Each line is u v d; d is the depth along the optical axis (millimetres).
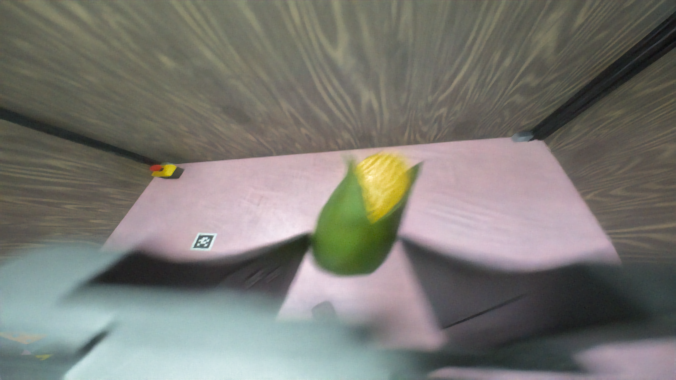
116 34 286
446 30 262
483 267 53
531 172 446
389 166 124
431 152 543
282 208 557
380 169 123
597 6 230
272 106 430
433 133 508
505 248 377
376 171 123
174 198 694
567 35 262
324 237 125
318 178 587
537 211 399
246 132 542
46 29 283
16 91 416
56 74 366
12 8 258
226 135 563
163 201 699
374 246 114
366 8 241
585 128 376
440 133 507
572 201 394
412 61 309
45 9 257
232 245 527
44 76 372
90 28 279
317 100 405
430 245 93
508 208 415
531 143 487
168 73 352
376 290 389
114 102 439
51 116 504
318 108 430
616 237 336
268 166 670
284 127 510
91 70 353
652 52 260
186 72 349
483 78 335
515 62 303
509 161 474
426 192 480
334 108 427
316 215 517
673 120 259
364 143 575
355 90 374
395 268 403
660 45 251
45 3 250
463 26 256
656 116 275
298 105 423
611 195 339
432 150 546
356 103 409
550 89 352
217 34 280
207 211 620
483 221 413
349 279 412
